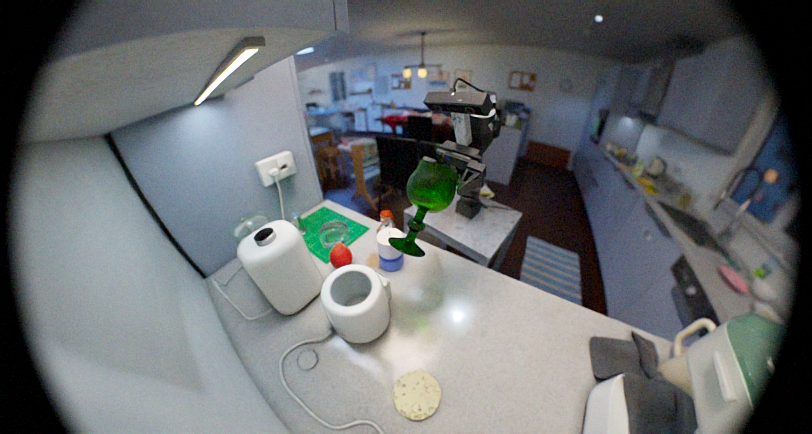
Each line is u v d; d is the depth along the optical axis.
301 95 7.488
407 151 1.790
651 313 0.683
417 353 0.398
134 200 0.281
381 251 0.549
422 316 0.472
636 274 0.936
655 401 0.169
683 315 0.458
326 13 0.127
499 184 3.035
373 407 0.307
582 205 2.539
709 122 0.567
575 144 3.409
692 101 0.692
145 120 0.278
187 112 0.362
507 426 0.261
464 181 0.346
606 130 2.133
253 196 0.629
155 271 0.243
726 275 0.369
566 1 1.076
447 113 4.624
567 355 0.350
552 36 2.095
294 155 0.717
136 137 0.272
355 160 2.238
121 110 0.133
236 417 0.175
